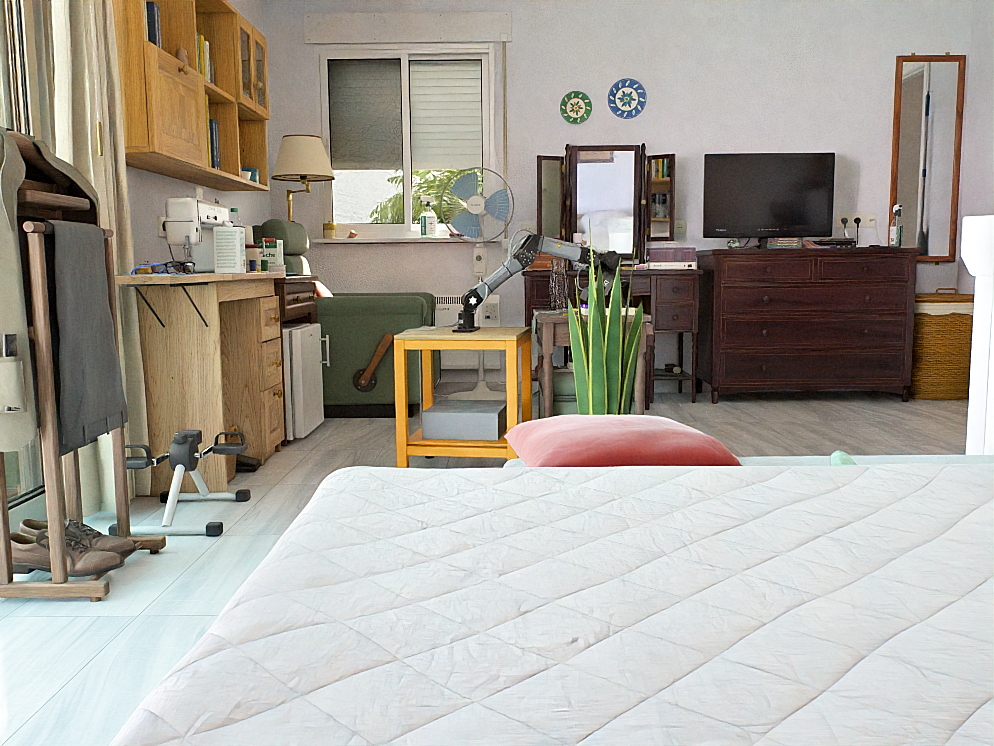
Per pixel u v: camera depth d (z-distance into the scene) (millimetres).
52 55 2736
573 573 689
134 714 477
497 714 473
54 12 2521
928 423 4268
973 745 438
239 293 3186
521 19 5132
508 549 749
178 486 2653
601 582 669
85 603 2057
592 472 1004
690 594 643
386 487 960
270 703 482
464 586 663
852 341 4876
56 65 2534
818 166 4986
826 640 562
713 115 5195
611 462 1203
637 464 1208
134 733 448
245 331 3406
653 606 621
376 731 456
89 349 2154
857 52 5149
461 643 562
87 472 2693
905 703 481
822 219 5022
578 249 3337
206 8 3745
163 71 2985
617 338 2734
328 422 4446
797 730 454
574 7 5123
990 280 1876
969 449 1937
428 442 3159
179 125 3128
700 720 465
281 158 4675
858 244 5285
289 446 3854
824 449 3691
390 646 556
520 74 5170
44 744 1446
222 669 512
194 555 2396
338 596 640
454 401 3453
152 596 2097
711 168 4990
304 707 480
